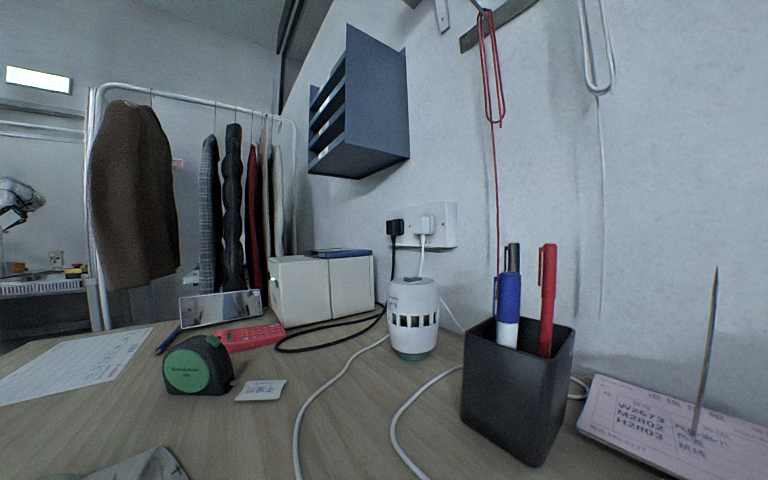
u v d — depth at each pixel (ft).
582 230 0.796
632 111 0.635
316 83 3.301
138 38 5.004
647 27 0.570
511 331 0.521
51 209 4.102
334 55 2.706
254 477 0.425
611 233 0.717
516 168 1.004
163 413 0.582
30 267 3.888
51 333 3.999
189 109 5.958
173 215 2.557
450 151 1.318
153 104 5.384
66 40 4.125
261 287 2.179
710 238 0.512
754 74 0.418
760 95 0.415
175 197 5.887
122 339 1.037
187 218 6.107
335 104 1.516
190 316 1.216
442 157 1.371
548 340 0.528
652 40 0.566
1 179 2.544
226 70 6.494
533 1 0.825
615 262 0.710
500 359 0.499
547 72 0.839
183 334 1.163
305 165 3.749
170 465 0.421
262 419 0.604
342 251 1.540
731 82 0.451
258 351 1.032
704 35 0.476
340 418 0.627
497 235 1.015
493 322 0.696
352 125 1.308
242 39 6.696
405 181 1.669
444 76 1.300
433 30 1.334
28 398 0.558
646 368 0.629
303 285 1.359
